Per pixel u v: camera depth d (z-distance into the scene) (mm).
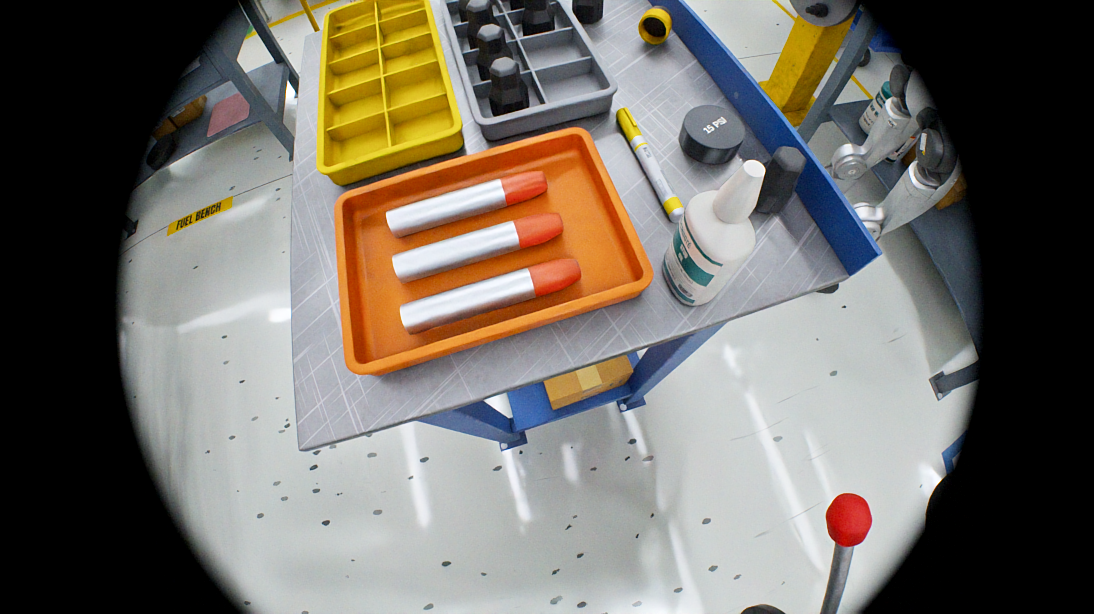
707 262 248
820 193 319
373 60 447
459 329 308
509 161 360
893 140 886
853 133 1276
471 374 299
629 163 371
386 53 444
